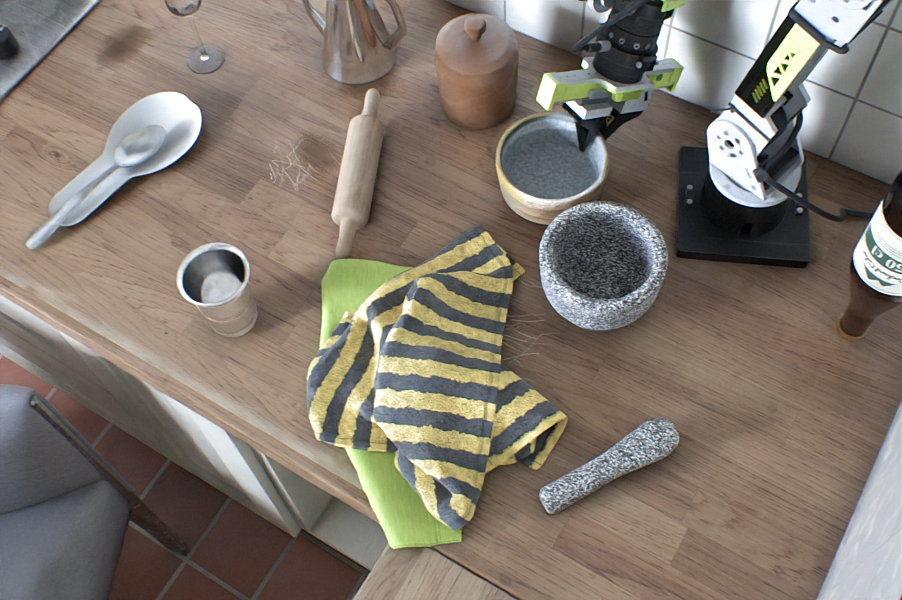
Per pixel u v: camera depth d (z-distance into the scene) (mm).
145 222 1200
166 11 1363
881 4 851
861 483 1005
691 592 964
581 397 1065
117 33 1348
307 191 1209
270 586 1894
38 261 1182
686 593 963
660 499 1008
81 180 1218
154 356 1114
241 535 1943
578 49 1042
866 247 940
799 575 966
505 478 1027
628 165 1203
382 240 1171
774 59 916
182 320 1134
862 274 961
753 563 973
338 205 1151
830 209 1159
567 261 1103
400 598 975
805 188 1156
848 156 1170
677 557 980
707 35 1141
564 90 1068
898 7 980
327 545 1925
